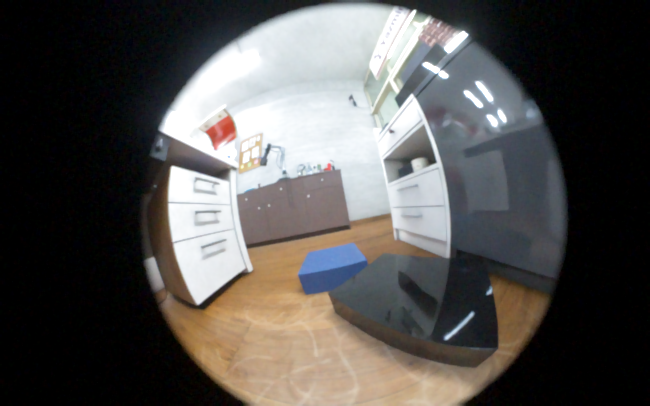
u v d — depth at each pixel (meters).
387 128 0.558
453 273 0.212
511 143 0.076
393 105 1.858
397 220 0.727
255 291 0.361
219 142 1.129
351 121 1.723
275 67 0.690
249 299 0.300
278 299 0.328
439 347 0.077
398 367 0.093
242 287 0.375
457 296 0.145
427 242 0.517
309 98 1.521
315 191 1.398
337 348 0.156
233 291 0.326
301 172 1.468
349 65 1.079
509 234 0.129
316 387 0.060
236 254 0.466
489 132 0.121
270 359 0.098
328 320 0.243
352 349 0.152
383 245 0.752
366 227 1.476
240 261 0.485
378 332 0.160
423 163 0.482
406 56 0.451
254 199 1.236
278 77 0.939
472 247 0.254
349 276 0.391
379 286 0.259
